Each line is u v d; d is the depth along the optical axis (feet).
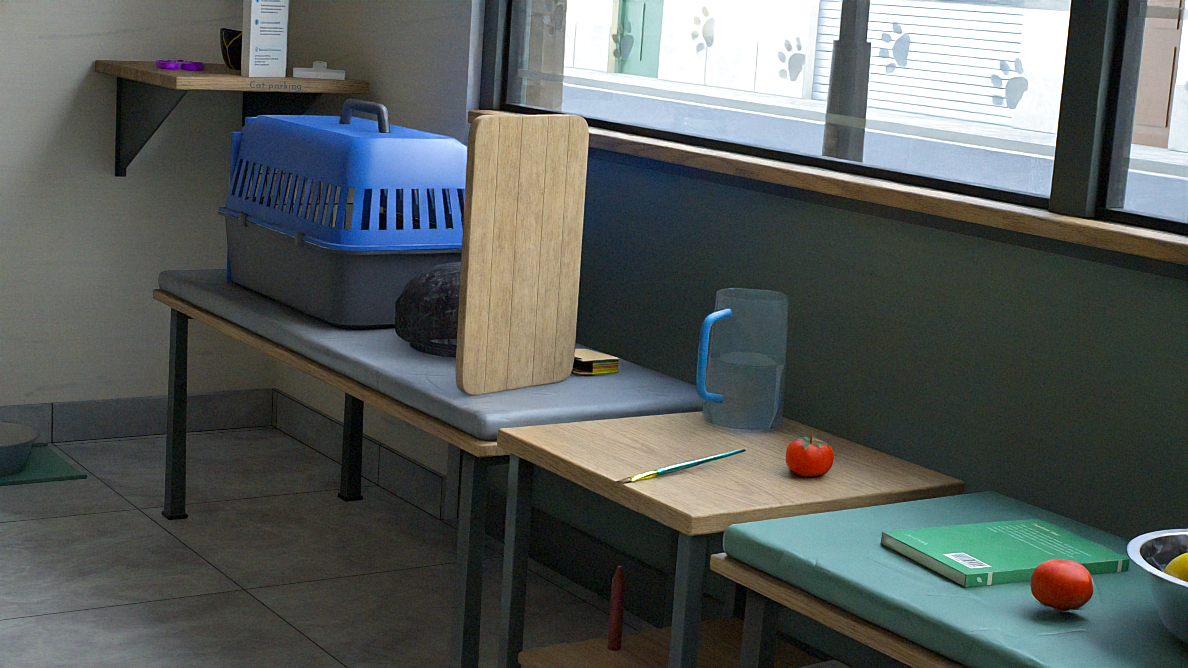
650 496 6.978
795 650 8.268
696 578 6.885
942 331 8.116
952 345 8.070
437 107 11.502
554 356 8.717
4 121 12.267
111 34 12.552
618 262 10.165
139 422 13.166
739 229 9.268
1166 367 7.112
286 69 12.808
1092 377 7.422
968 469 8.025
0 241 12.406
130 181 12.825
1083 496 7.491
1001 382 7.838
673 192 9.713
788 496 7.106
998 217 7.520
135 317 13.035
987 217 7.570
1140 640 5.660
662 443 7.803
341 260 9.554
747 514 6.905
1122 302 7.276
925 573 6.196
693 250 9.594
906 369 8.317
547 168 8.460
